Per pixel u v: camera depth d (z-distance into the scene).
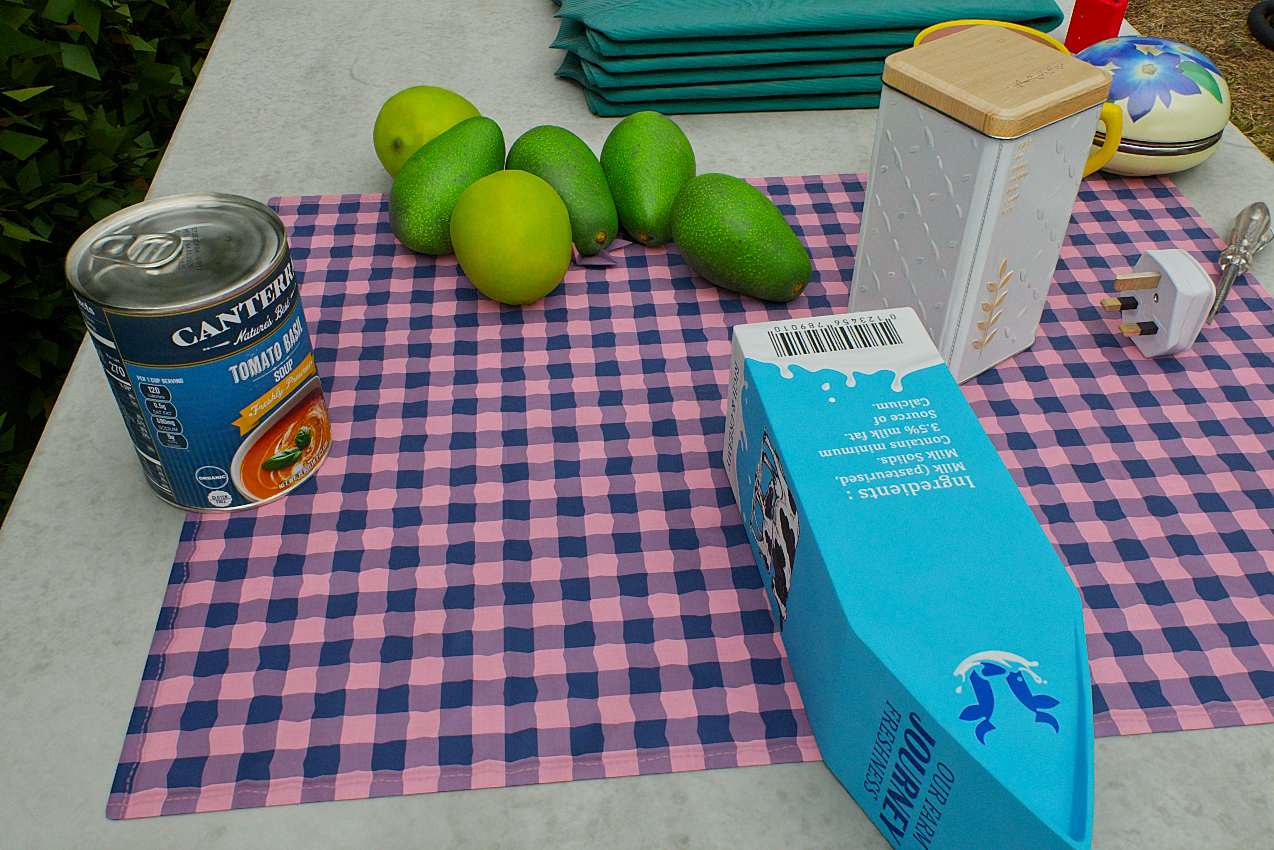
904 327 0.480
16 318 1.144
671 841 0.398
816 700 0.416
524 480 0.530
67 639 0.461
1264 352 0.603
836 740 0.403
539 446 0.547
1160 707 0.439
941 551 0.389
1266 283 0.654
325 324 0.618
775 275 0.611
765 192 0.725
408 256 0.668
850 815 0.405
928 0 0.809
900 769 0.370
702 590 0.481
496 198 0.588
